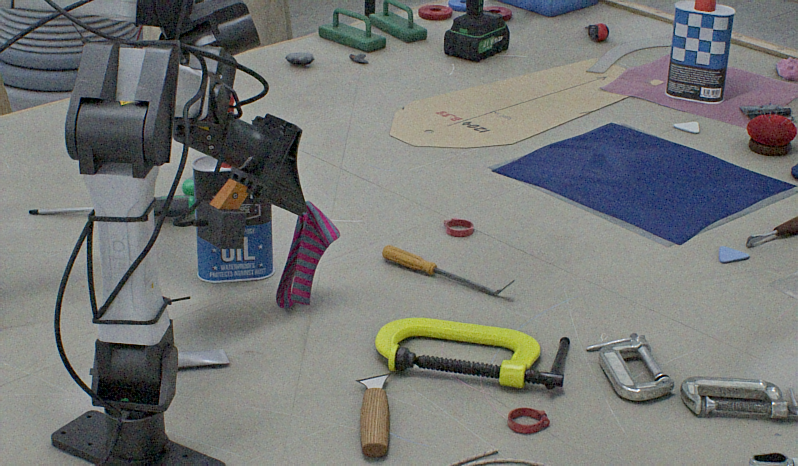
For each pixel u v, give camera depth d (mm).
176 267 2088
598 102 2676
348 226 2213
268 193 1876
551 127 2567
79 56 4860
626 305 2007
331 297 2016
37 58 4850
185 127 1581
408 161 2432
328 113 2616
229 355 1877
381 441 1672
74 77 4858
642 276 2083
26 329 1929
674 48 2666
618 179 2377
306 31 5857
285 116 2600
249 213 2013
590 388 1819
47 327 1934
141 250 1554
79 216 2231
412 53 2903
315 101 2666
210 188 1802
